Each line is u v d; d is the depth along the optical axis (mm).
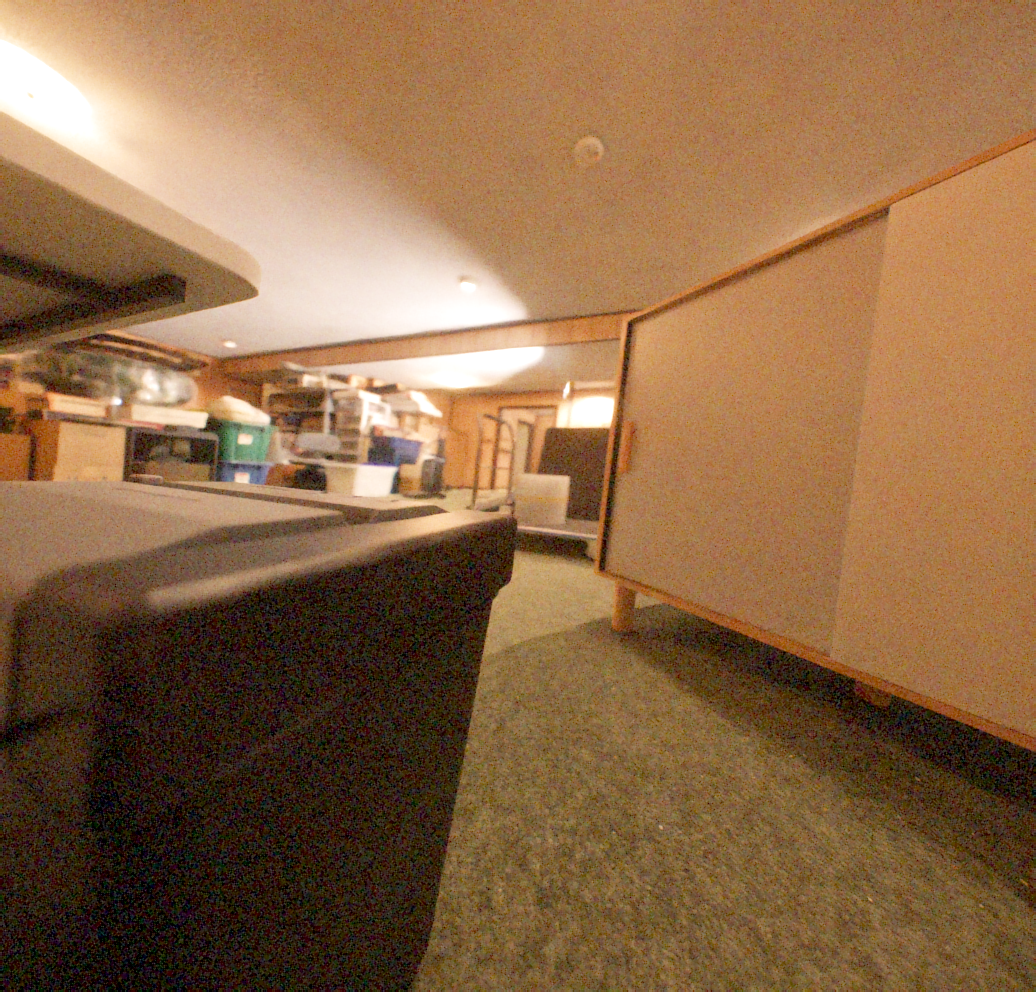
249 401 5498
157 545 104
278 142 1556
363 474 3276
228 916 97
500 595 909
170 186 1853
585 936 243
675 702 509
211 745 80
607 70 1204
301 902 120
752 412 547
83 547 105
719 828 326
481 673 552
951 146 1388
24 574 92
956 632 349
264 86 1325
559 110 1345
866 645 404
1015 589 322
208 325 3810
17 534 119
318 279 2704
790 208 1741
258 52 1215
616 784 366
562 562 1303
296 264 2516
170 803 75
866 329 439
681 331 668
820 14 1029
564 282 2530
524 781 362
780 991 222
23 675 78
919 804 365
